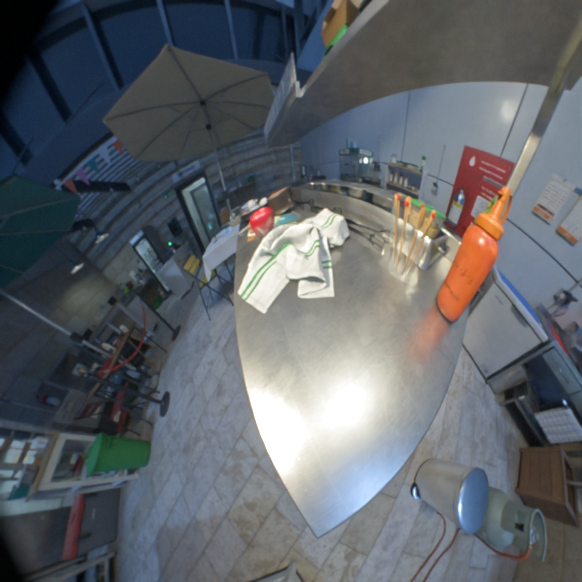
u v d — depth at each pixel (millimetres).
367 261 241
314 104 197
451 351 139
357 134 1315
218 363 1016
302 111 230
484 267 82
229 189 2176
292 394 125
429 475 416
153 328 1109
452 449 545
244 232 416
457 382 858
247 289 205
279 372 137
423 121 533
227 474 482
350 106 211
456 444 555
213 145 540
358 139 1378
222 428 688
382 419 109
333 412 116
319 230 261
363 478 78
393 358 143
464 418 651
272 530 318
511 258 449
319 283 205
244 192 2574
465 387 807
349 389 128
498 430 429
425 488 375
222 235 1003
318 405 120
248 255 285
